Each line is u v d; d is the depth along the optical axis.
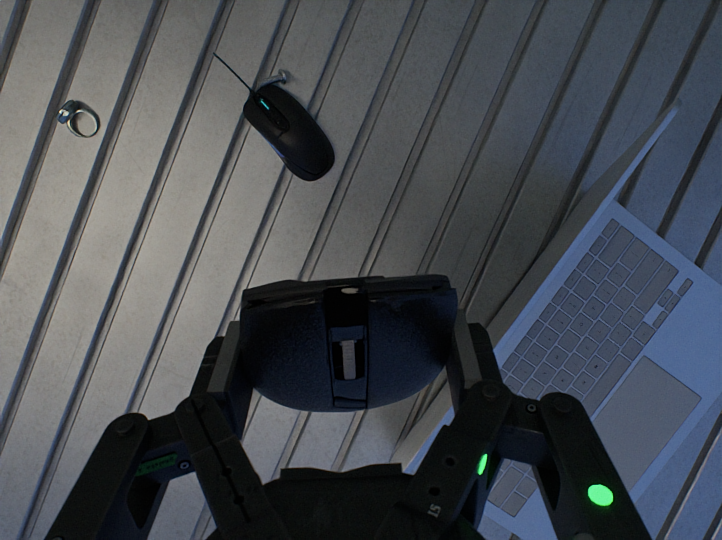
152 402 0.483
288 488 0.134
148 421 0.154
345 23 0.464
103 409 0.480
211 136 0.456
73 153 0.448
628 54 0.476
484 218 0.486
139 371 0.478
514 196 0.495
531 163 0.487
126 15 0.437
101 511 0.131
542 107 0.476
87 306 0.467
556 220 0.504
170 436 0.155
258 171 0.463
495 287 0.496
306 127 0.439
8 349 0.466
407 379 0.184
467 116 0.472
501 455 0.159
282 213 0.470
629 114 0.484
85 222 0.468
